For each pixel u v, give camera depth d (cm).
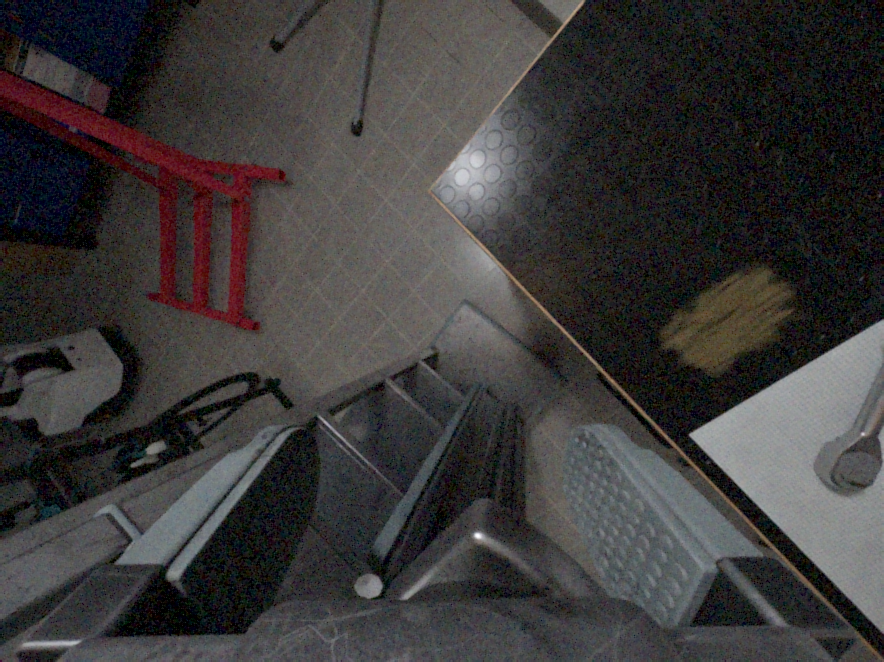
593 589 22.5
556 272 38.6
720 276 33.7
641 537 6.4
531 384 116.1
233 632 5.9
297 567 26.5
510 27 112.7
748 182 31.8
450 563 22.4
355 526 53.0
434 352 119.8
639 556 6.4
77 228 186.2
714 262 33.7
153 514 23.4
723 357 34.7
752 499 35.9
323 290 154.1
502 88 116.4
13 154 146.0
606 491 7.8
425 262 135.9
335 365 158.8
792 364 33.0
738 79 30.9
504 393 119.7
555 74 35.4
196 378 191.9
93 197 195.0
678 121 32.8
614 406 121.5
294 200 151.2
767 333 33.2
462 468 65.3
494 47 115.2
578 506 9.4
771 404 34.0
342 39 132.0
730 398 35.1
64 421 186.1
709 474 36.9
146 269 190.5
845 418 32.3
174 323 190.3
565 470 10.3
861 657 109.7
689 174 33.2
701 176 32.9
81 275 210.8
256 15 142.3
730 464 36.1
